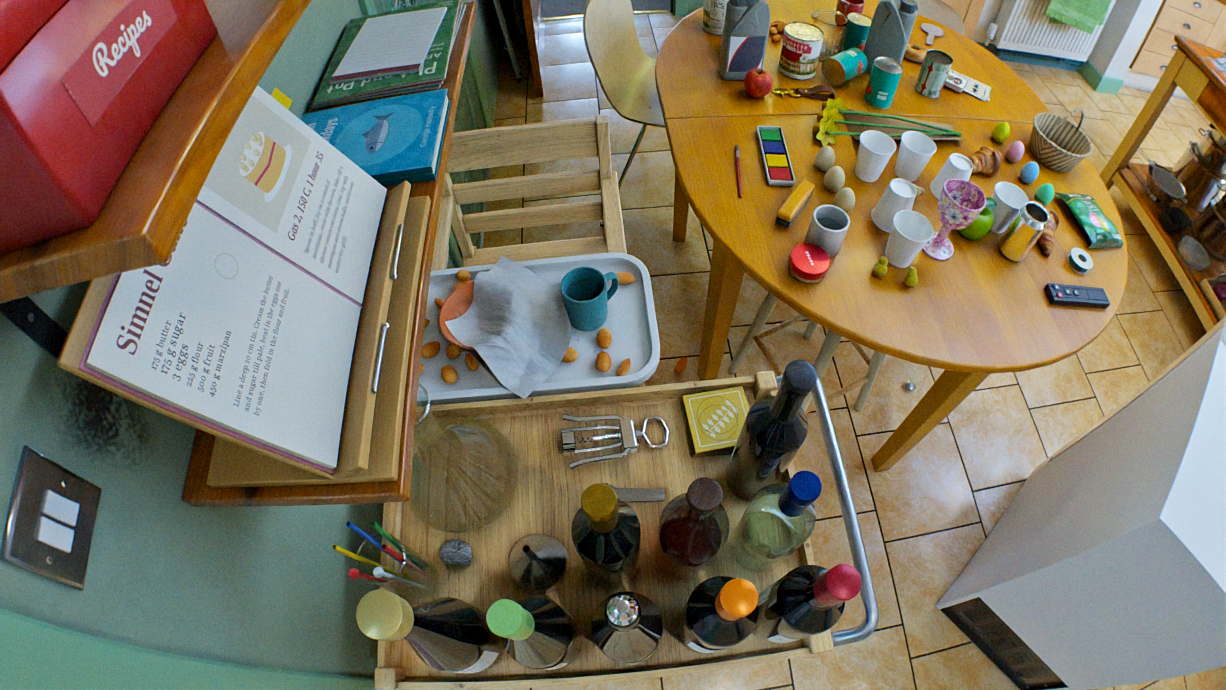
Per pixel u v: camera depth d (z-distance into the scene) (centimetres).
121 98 20.3
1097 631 88.4
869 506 155.3
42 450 30.0
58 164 16.7
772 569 76.6
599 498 51.8
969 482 157.7
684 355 182.0
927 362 95.5
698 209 113.3
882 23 127.7
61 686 25.3
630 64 183.4
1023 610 106.2
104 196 19.8
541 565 73.4
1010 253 104.8
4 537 24.5
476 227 124.1
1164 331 185.0
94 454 35.7
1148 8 223.0
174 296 35.8
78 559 31.1
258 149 46.5
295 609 63.5
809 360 180.5
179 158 21.3
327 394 47.0
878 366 148.8
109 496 36.7
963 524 151.0
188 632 43.1
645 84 184.8
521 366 90.0
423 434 87.7
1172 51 252.6
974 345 96.1
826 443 80.6
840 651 135.0
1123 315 189.1
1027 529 120.3
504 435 87.7
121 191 20.4
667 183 222.6
